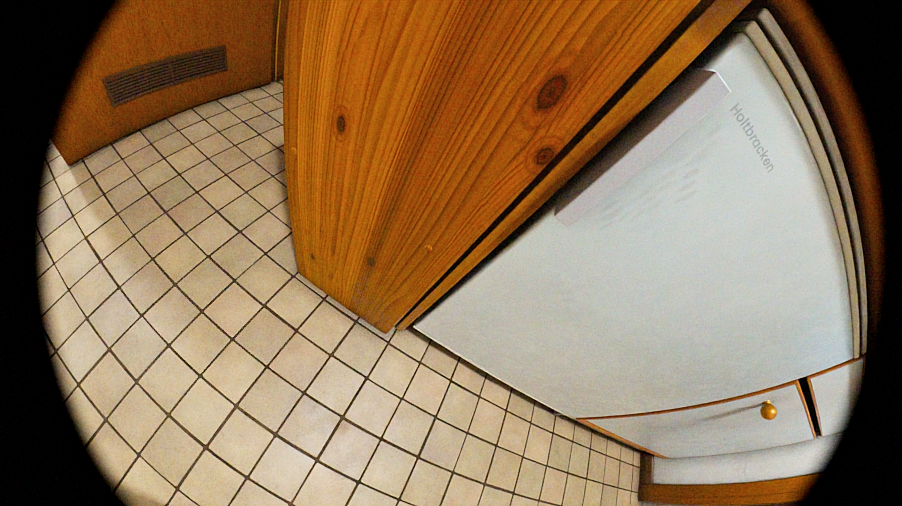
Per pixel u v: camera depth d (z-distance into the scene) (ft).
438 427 1.853
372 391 1.778
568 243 0.857
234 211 1.906
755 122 0.390
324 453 1.381
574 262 0.902
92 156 1.210
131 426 0.788
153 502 0.639
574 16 0.384
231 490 0.957
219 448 1.058
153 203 1.490
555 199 0.821
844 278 0.420
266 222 2.028
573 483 2.043
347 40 0.567
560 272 0.962
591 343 1.199
